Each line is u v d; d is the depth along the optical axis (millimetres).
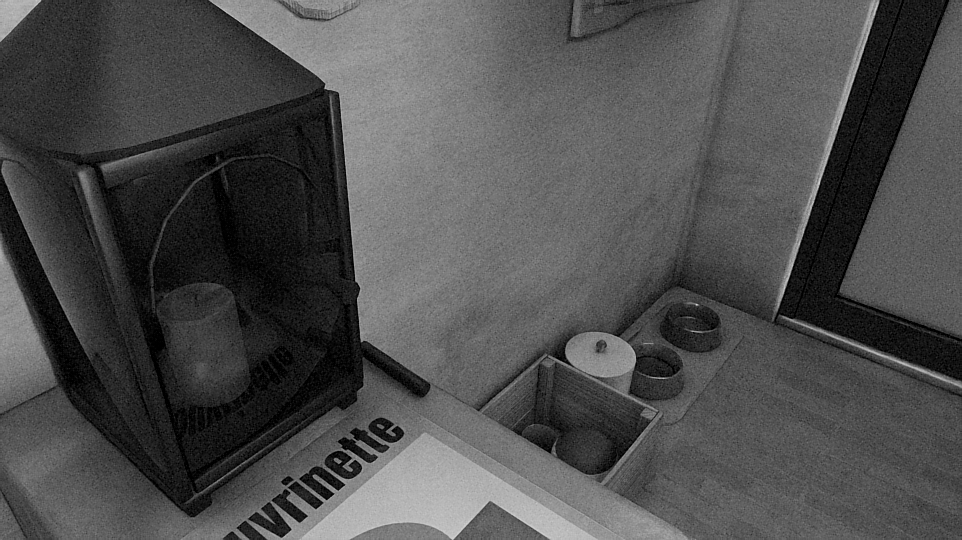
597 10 725
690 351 1530
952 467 1275
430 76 755
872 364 1522
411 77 732
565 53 957
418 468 466
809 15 1320
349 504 439
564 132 1035
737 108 1481
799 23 1337
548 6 883
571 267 1233
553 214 1104
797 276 1564
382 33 677
